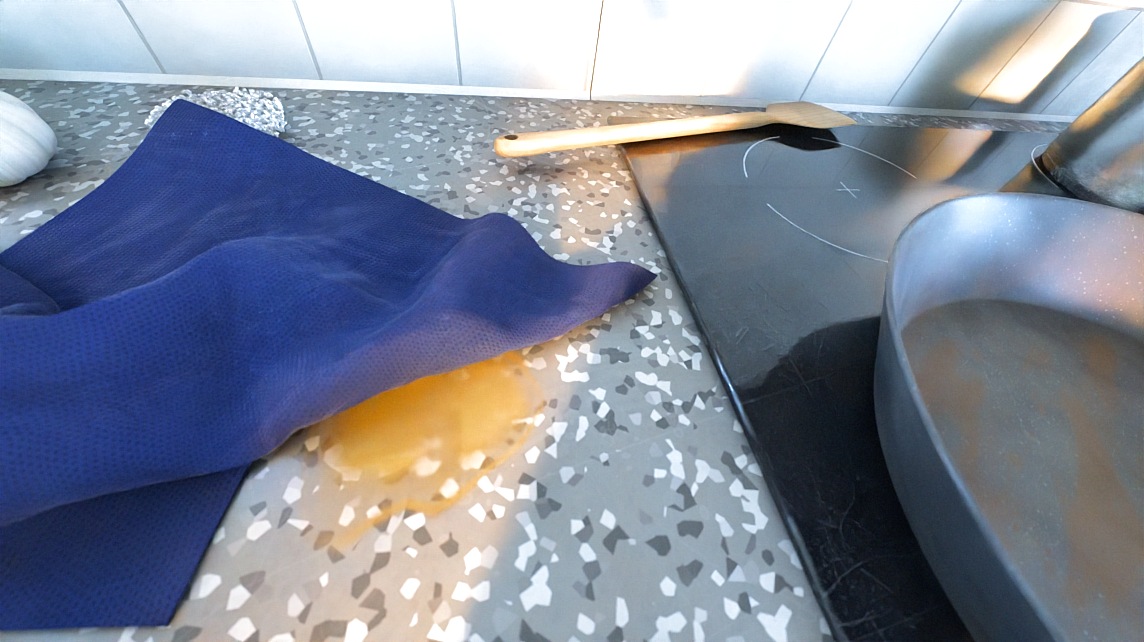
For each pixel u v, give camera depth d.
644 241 0.223
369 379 0.135
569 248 0.212
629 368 0.169
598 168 0.265
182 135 0.206
